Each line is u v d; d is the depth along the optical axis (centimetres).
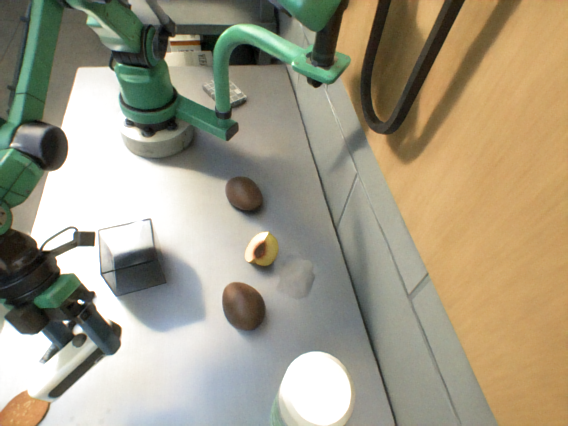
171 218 66.0
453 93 30.1
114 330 42.6
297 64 45.3
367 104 40.6
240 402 49.1
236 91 87.8
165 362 51.3
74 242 41.0
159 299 56.7
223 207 68.4
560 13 20.9
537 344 24.1
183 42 148.9
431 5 32.1
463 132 29.3
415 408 44.6
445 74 30.9
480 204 28.1
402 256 44.2
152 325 54.2
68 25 258.3
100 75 89.5
